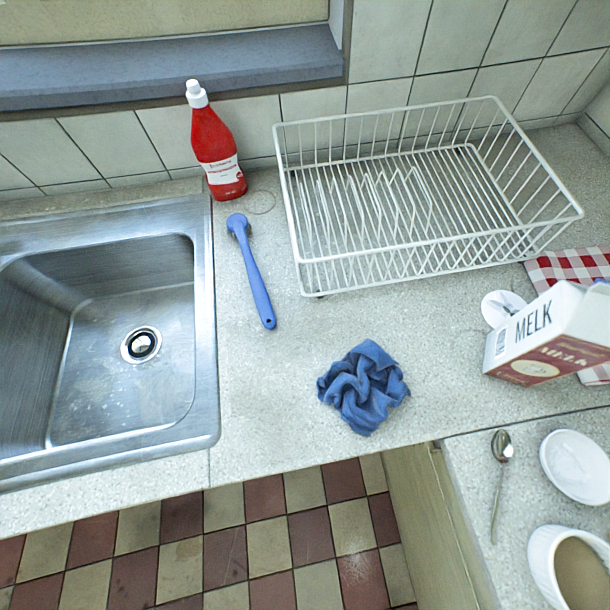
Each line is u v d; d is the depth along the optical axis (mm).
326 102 611
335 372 471
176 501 1180
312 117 632
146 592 1068
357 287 546
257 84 552
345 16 507
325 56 550
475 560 490
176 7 551
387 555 1100
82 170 643
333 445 448
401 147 740
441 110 673
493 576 383
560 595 340
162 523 1150
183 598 1062
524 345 391
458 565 564
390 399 446
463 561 541
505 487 423
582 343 330
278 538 1125
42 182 652
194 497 1184
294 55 552
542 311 374
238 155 677
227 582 1074
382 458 1107
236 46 567
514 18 549
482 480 427
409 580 1071
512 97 680
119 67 537
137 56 553
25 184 649
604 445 446
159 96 540
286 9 579
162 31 575
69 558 1114
